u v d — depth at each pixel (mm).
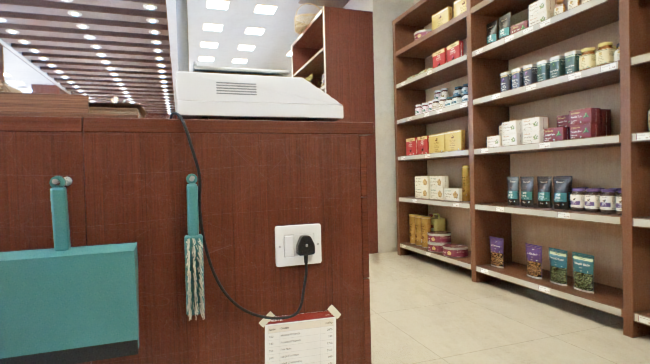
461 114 3312
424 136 3598
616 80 2162
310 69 4635
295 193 954
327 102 1013
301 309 961
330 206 982
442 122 3731
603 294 2156
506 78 2651
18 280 708
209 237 893
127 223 841
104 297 756
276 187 940
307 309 966
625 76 1882
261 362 932
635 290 1887
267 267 934
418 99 3946
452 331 2021
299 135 956
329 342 982
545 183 2436
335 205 986
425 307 2389
